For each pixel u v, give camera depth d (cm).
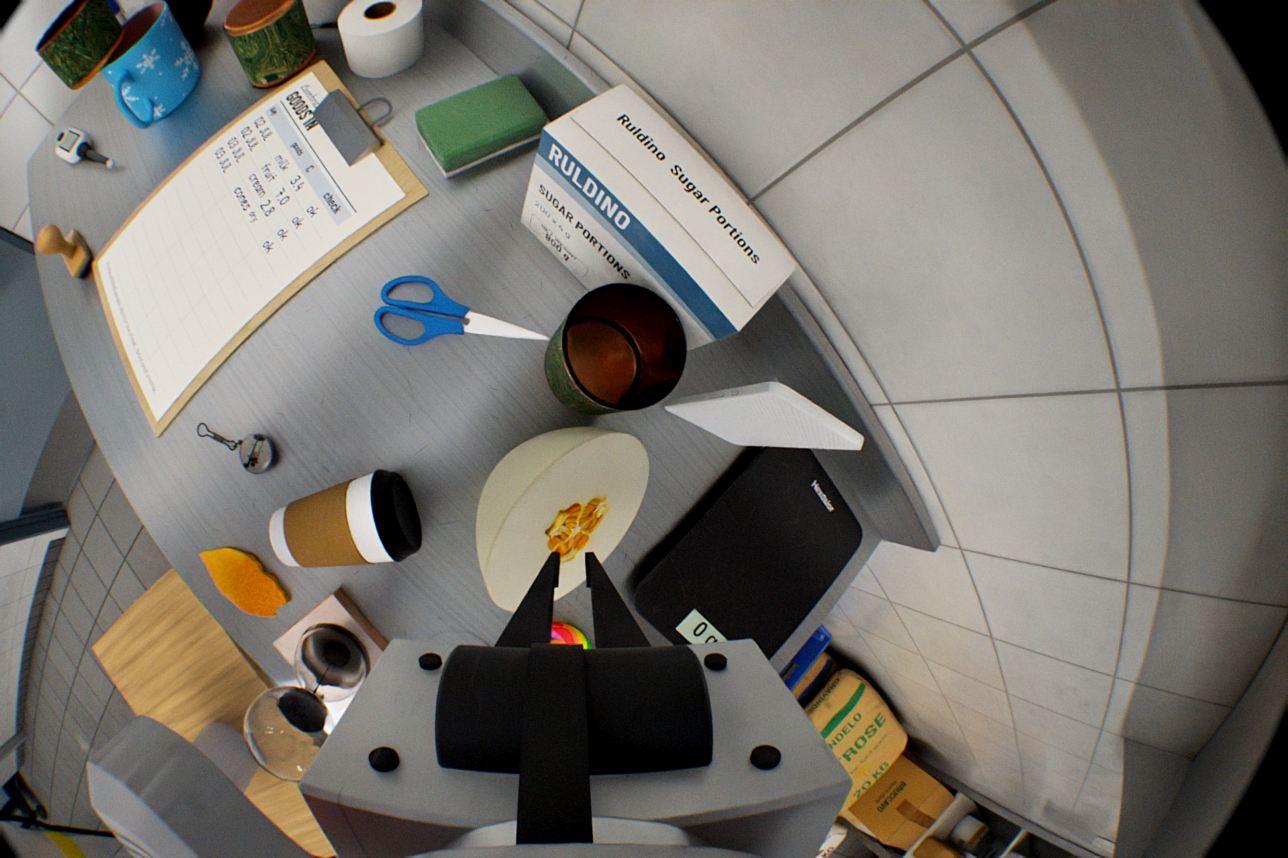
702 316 27.0
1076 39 5.4
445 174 32.5
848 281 28.1
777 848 5.9
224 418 28.1
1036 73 8.4
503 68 32.6
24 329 34.1
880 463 37.0
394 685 8.8
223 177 26.5
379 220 31.4
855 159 20.4
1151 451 13.1
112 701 74.9
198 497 27.2
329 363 30.8
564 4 23.9
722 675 10.0
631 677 7.9
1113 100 5.9
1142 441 13.6
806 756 6.8
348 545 26.0
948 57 11.5
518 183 34.8
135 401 25.0
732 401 27.8
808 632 43.2
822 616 43.7
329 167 29.7
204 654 35.1
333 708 28.4
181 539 26.5
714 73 22.3
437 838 5.3
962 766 92.8
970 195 16.2
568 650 8.6
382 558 27.4
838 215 24.6
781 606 39.9
